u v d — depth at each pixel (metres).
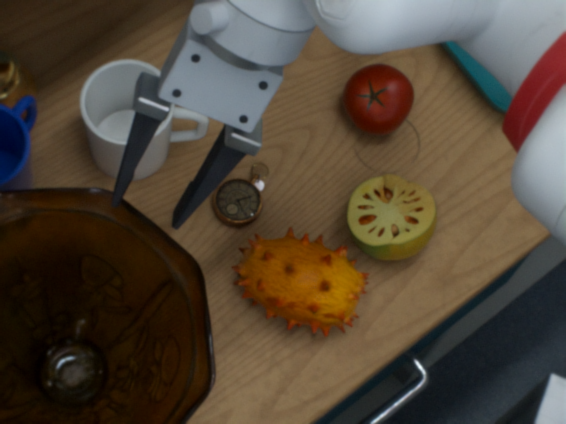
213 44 0.851
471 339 2.106
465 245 1.213
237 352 1.161
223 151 0.915
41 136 1.215
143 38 1.258
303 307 1.119
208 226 1.199
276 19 0.817
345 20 0.739
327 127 1.242
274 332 1.170
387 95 1.197
